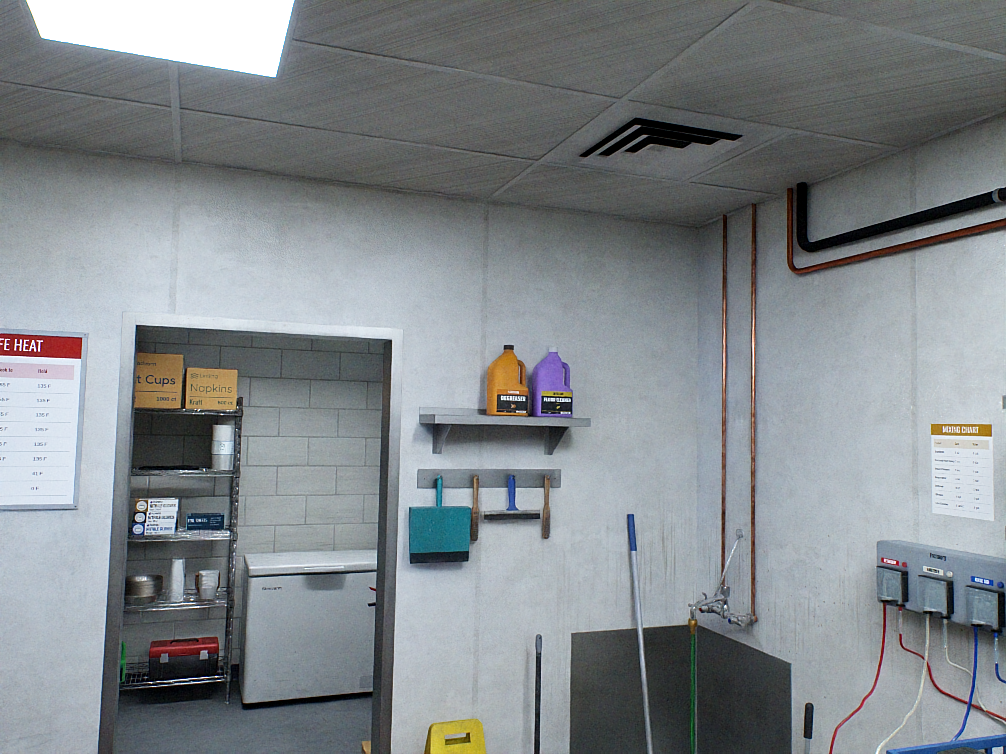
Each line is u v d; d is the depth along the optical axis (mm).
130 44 2094
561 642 3523
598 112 2502
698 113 2484
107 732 2904
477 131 2686
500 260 3515
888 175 2822
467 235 3469
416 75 2265
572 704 3520
